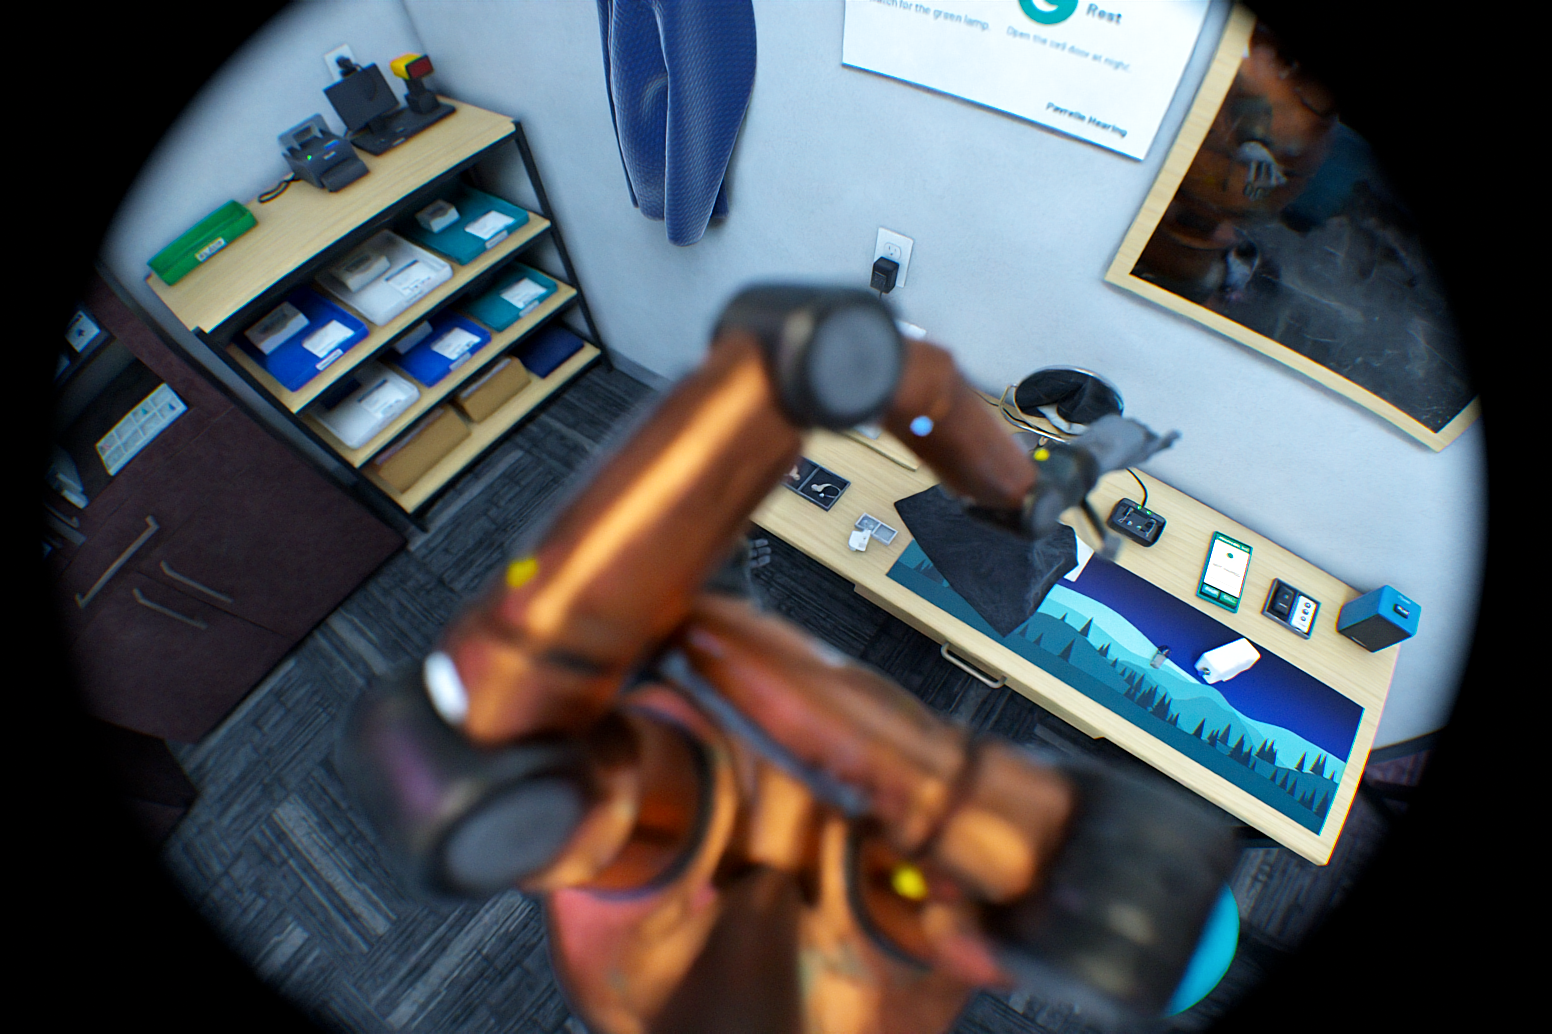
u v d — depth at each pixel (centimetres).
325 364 141.4
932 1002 38.8
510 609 30.1
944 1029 38.5
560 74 124.7
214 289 116.2
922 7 73.4
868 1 76.7
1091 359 103.8
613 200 151.0
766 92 100.1
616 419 218.2
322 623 182.8
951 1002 39.2
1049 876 27.0
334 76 131.2
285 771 160.3
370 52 134.6
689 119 100.8
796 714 33.6
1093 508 59.1
